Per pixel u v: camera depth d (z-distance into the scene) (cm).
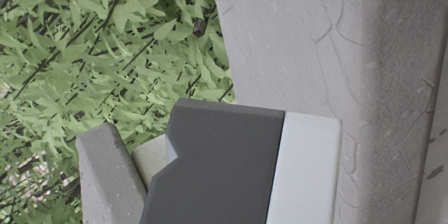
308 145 6.6
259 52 56.5
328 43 39.9
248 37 57.8
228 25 63.0
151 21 306.4
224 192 6.4
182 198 6.3
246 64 63.1
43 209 441.8
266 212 6.2
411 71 39.7
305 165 6.5
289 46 47.6
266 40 52.7
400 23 35.9
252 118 6.9
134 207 86.1
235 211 6.2
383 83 39.4
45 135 353.1
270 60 54.2
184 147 6.7
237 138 6.7
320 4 38.3
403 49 37.7
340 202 53.3
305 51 44.7
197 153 6.6
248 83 66.0
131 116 335.0
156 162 91.9
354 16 35.2
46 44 243.6
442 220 66.2
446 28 38.5
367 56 37.3
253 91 65.5
